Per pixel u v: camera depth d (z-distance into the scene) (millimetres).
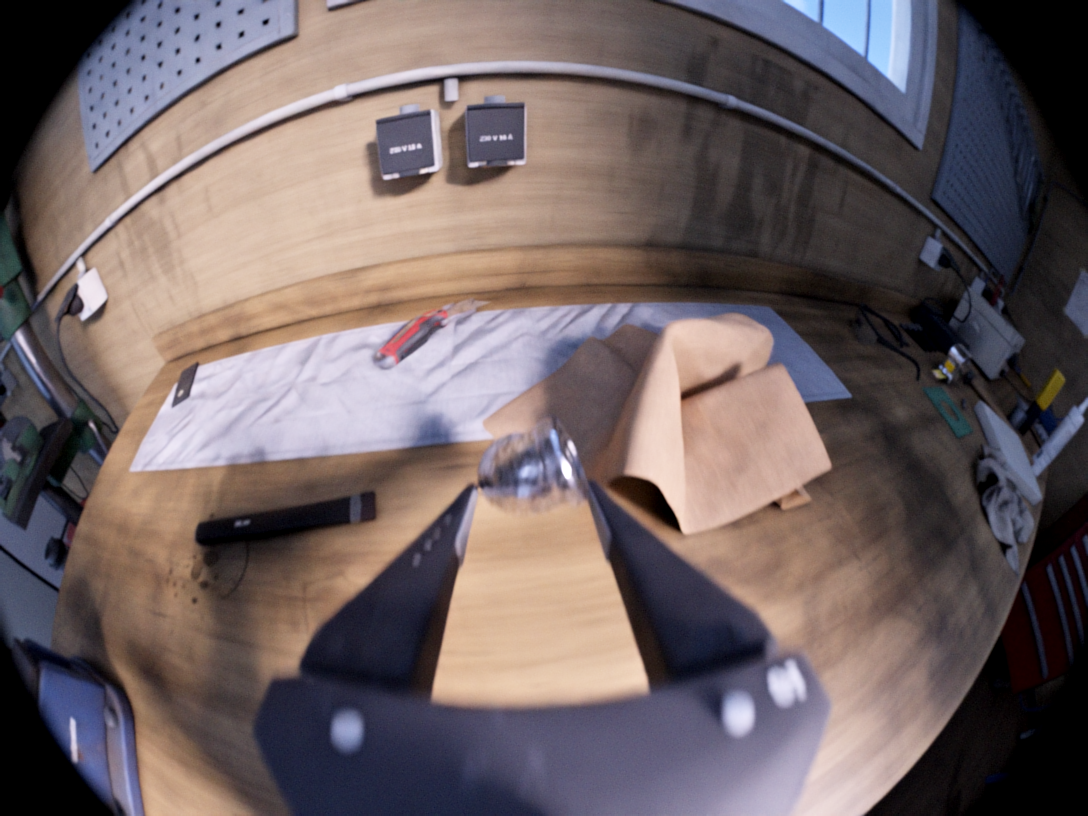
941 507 221
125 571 146
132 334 337
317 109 246
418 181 360
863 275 546
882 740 89
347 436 287
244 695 123
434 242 429
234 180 266
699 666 56
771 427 230
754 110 295
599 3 202
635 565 94
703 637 62
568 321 416
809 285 526
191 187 238
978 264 471
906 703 101
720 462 251
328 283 404
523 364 357
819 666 151
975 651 94
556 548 228
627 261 466
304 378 342
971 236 396
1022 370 584
